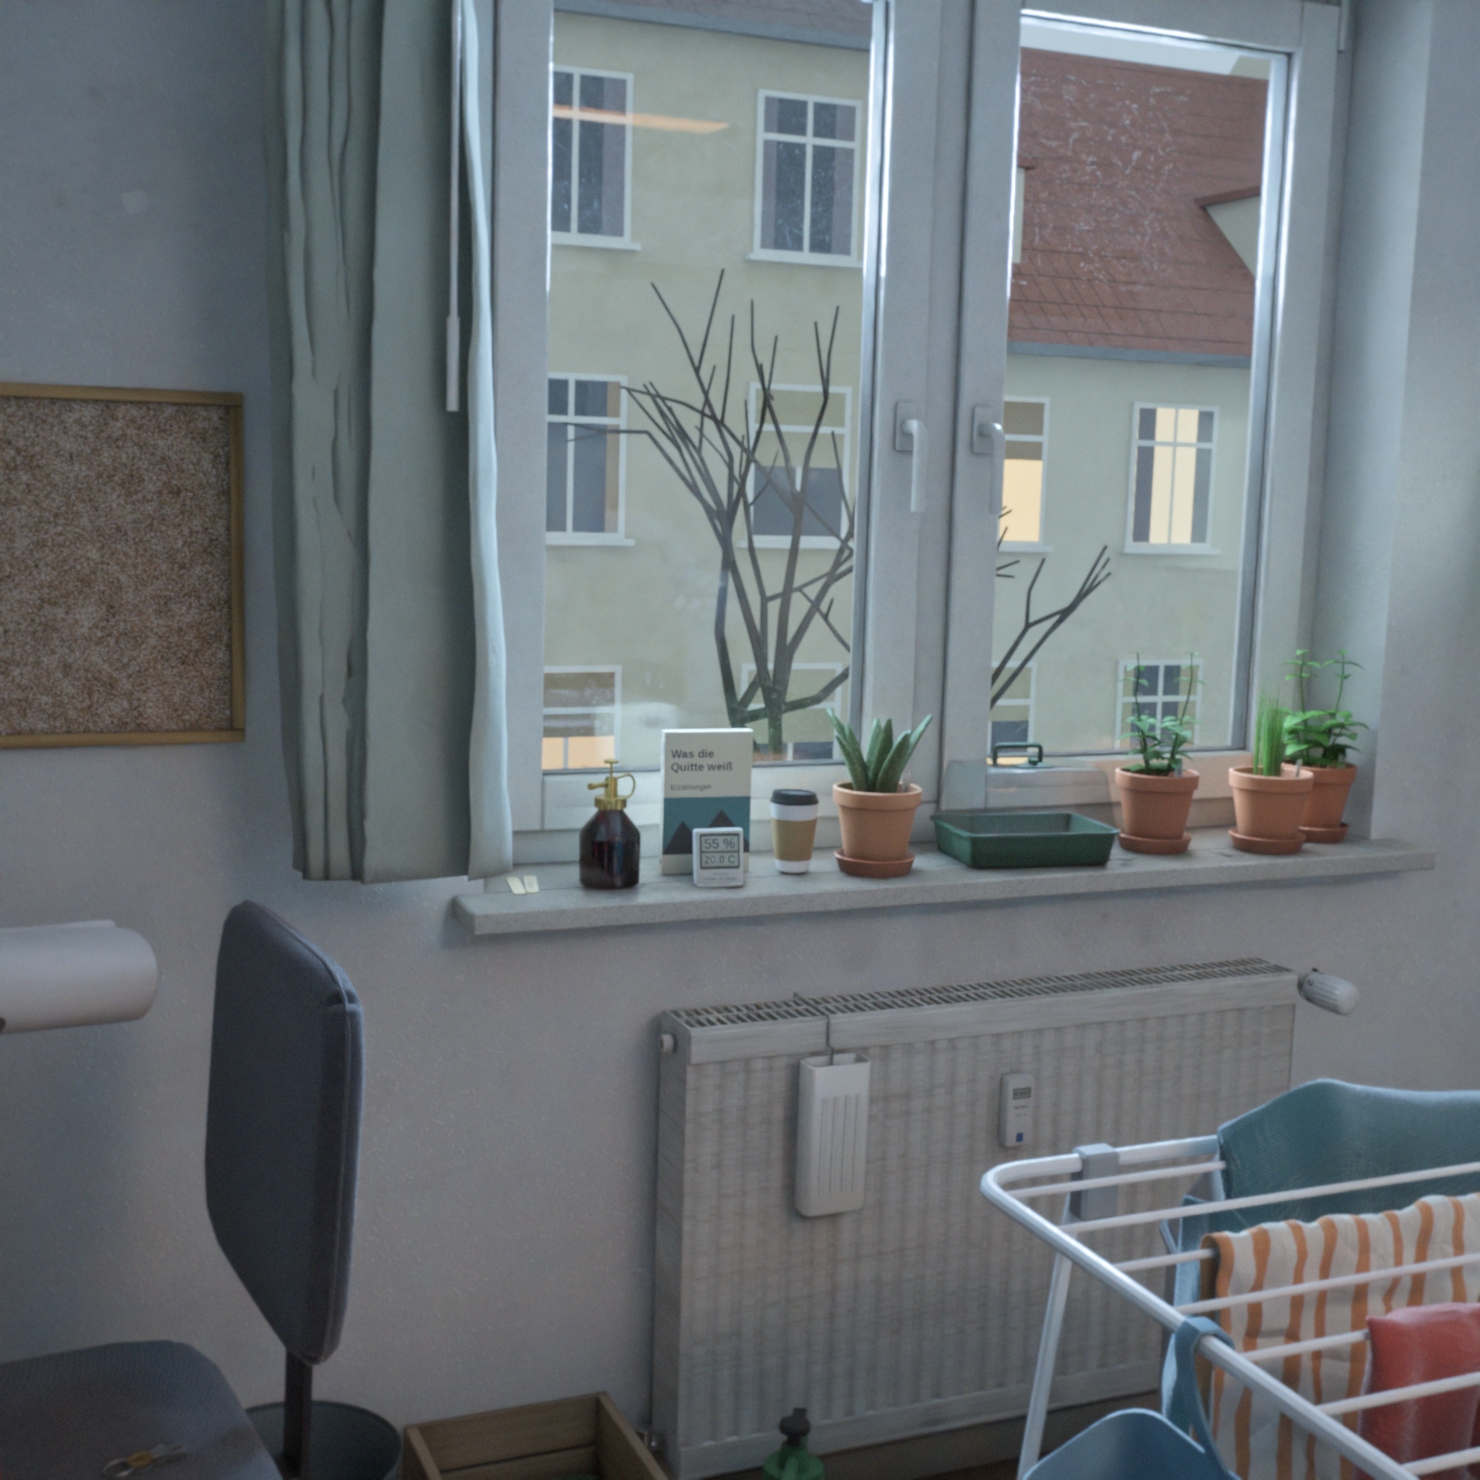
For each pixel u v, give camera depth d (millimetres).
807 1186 2352
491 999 2334
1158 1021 2590
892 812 2450
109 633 2086
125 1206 2190
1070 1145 2560
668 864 2440
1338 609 2908
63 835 2107
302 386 1955
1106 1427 1200
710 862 2380
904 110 2544
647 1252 2467
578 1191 2416
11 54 1980
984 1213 2519
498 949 2328
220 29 2058
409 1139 2316
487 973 2327
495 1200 2372
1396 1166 1433
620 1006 2404
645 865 2504
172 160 2056
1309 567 2940
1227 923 2770
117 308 2055
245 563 2145
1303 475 2888
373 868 2033
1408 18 2737
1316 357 2891
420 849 2063
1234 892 2767
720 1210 2357
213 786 2165
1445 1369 1117
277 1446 2277
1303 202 2820
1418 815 2887
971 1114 2489
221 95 2067
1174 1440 1173
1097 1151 1395
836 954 2518
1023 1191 1323
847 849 2489
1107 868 2573
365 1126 2292
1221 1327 1225
